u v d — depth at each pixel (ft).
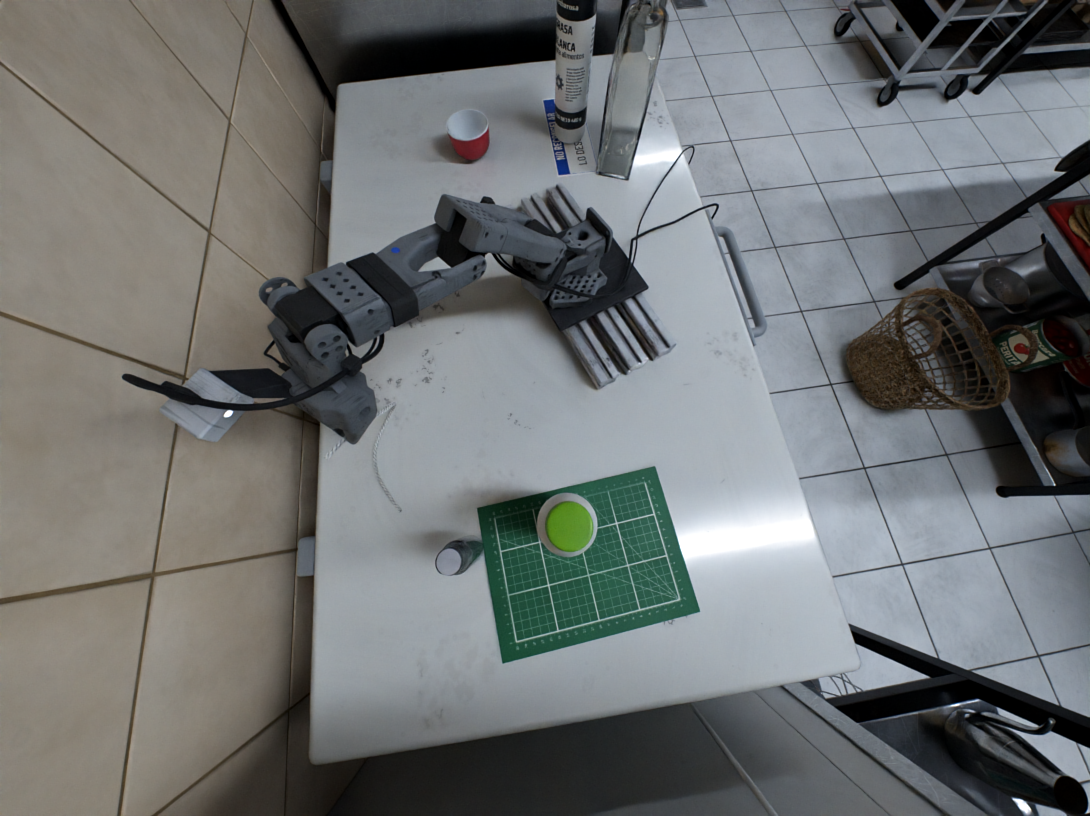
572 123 1.972
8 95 0.872
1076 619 3.853
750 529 1.458
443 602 1.387
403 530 1.467
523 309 1.770
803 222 5.485
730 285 1.808
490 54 2.441
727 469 1.530
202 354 1.332
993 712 1.956
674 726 1.890
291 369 0.939
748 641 1.339
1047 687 3.668
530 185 2.006
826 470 4.365
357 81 2.474
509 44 2.402
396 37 2.278
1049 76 6.478
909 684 2.054
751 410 1.607
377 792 1.727
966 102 6.268
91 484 0.943
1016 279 4.225
